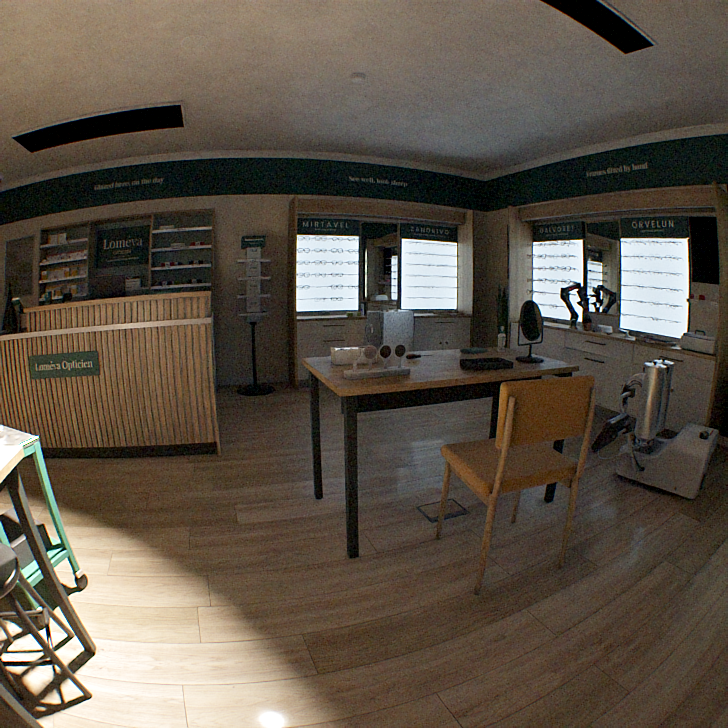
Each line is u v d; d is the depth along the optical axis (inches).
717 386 87.34
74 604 39.27
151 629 40.18
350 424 59.67
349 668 39.21
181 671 34.03
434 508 80.65
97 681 26.83
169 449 100.81
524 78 91.01
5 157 90.85
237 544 65.57
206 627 43.50
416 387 61.59
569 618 44.24
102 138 113.12
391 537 70.59
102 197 144.80
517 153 163.66
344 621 48.30
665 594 42.62
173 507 75.28
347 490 61.58
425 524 74.85
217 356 178.20
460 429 128.48
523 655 38.96
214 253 170.19
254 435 121.24
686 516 62.55
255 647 41.38
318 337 177.63
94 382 89.24
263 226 175.98
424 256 203.29
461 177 206.39
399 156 184.10
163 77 82.24
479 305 222.21
